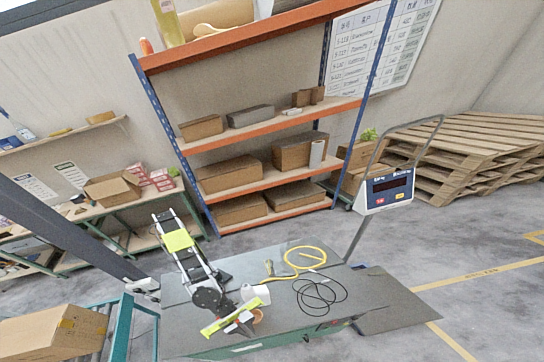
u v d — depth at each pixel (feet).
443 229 5.546
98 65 4.287
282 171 6.054
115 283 6.965
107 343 5.265
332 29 4.489
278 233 6.985
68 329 2.597
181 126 4.648
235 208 6.815
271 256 3.062
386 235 5.841
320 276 2.605
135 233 7.558
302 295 2.462
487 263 4.578
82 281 7.469
